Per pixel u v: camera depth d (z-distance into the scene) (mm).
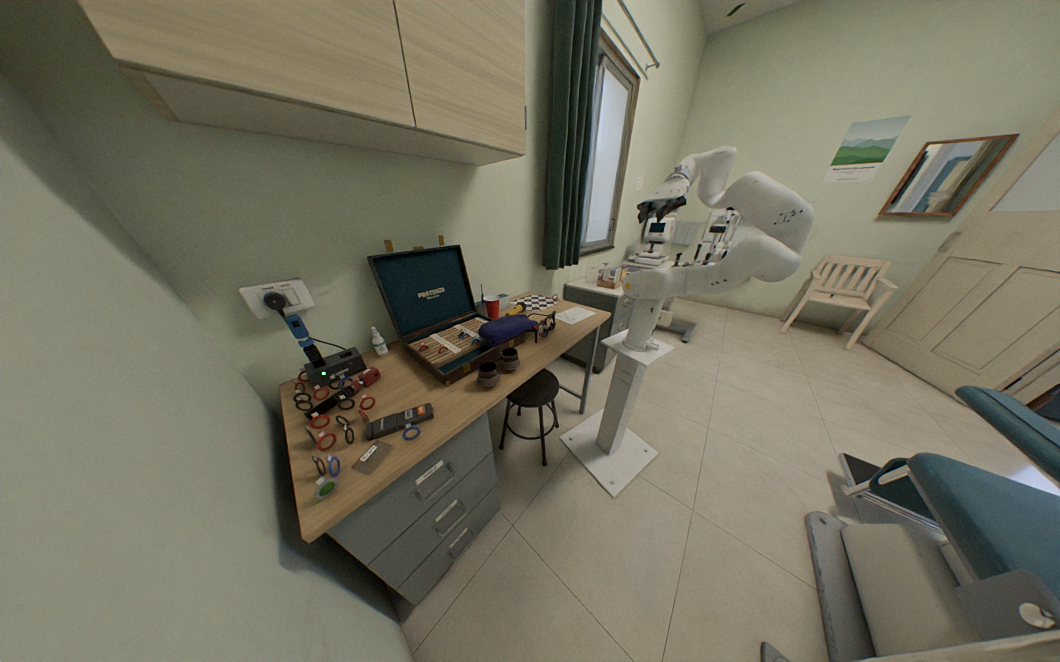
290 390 639
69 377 205
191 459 296
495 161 840
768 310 2866
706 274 588
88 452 191
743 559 838
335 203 632
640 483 1100
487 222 1045
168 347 366
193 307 502
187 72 287
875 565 706
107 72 353
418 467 511
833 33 1872
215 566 248
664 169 2666
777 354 2090
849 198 2145
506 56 601
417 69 471
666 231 2118
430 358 729
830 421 1397
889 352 1986
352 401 570
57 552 145
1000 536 467
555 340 883
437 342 820
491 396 615
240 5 298
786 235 524
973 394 512
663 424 1412
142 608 171
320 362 638
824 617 693
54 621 129
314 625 346
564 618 722
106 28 241
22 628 118
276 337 629
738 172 2587
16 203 234
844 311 2435
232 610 239
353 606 495
